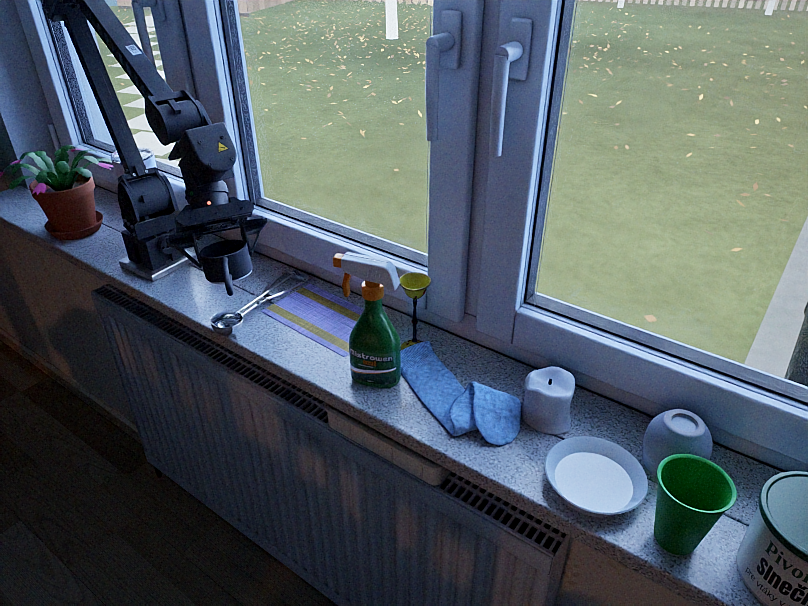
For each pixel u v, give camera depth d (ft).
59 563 5.479
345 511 3.933
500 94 2.496
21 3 4.726
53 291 6.275
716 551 2.441
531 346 3.234
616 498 2.632
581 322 3.096
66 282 5.942
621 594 3.210
